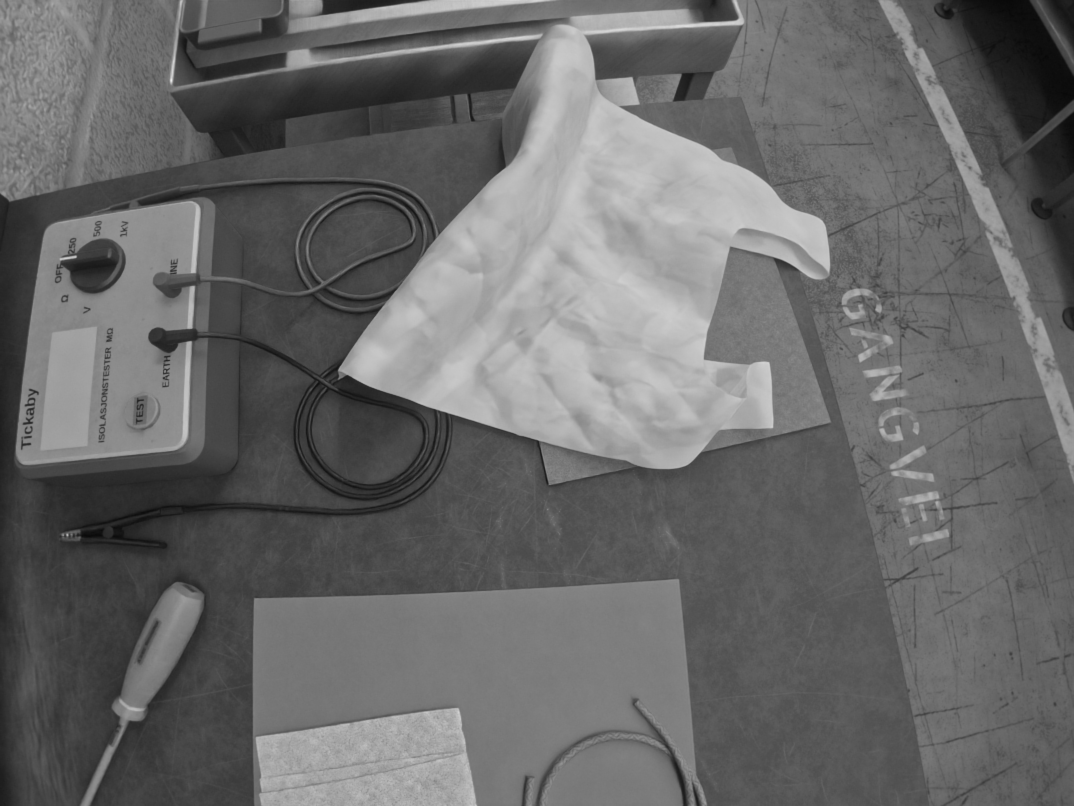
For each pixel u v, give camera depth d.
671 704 0.383
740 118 0.510
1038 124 1.606
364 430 0.430
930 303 1.433
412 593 0.401
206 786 0.363
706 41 0.537
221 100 0.515
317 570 0.403
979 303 1.436
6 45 0.519
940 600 1.239
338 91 0.532
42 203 0.480
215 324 0.402
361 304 0.456
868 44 1.662
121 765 0.364
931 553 1.267
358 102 0.550
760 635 0.396
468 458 0.426
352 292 0.459
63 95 0.616
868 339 1.403
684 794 0.367
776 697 0.385
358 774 0.362
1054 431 1.348
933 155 1.557
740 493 0.422
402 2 0.594
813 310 1.420
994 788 1.128
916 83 1.627
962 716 1.172
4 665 0.378
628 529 0.414
